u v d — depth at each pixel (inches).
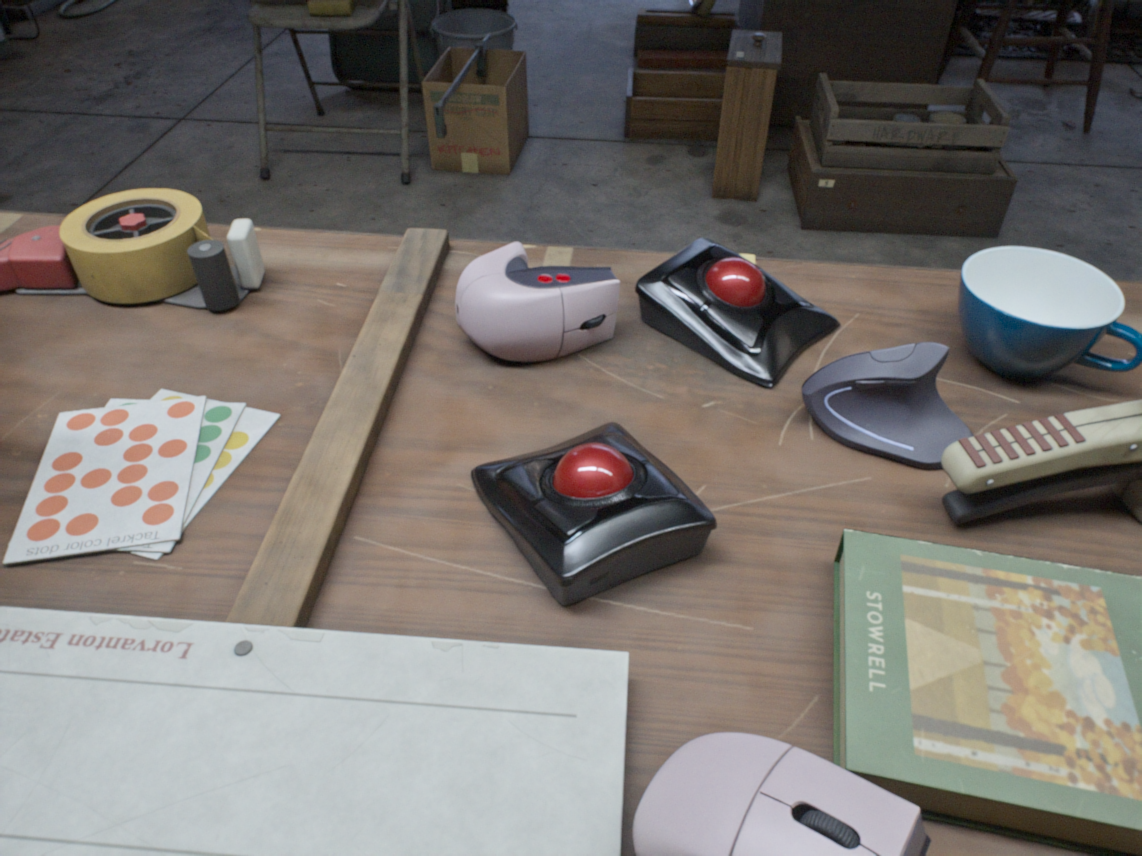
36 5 145.65
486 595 19.79
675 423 24.27
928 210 89.12
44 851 14.64
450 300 28.92
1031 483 20.71
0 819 15.05
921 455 22.74
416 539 21.05
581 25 143.19
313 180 100.32
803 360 26.47
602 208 95.33
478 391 25.32
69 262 28.83
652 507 19.49
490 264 25.56
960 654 17.26
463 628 19.12
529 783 15.55
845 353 26.74
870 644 17.44
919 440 22.93
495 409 24.71
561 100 118.73
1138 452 19.87
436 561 20.54
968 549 19.31
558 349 25.95
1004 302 27.02
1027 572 18.82
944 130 85.32
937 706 16.40
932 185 87.37
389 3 94.13
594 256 31.07
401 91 96.61
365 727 16.36
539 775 15.66
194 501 21.79
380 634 17.93
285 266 30.52
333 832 14.89
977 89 91.88
